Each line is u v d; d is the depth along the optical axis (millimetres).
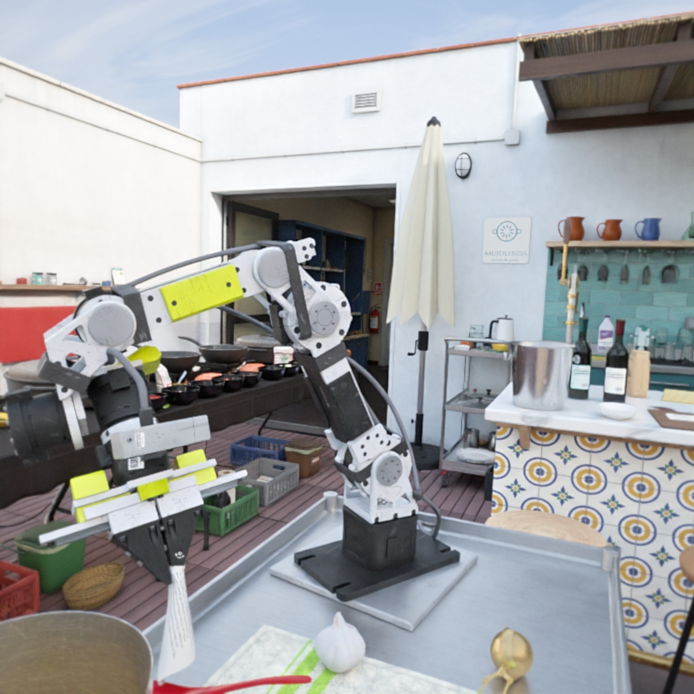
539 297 4110
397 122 4436
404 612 669
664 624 1782
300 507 3285
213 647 608
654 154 3743
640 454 1770
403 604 686
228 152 5093
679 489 1734
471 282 4301
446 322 4405
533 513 1651
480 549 862
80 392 546
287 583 744
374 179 4551
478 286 4282
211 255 675
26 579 2091
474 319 4315
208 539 2717
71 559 2373
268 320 6229
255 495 3109
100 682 370
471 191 4247
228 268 609
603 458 1815
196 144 5149
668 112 3652
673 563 1757
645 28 2400
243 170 5044
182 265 660
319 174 4745
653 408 1912
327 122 4677
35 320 3694
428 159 4000
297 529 892
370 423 721
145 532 541
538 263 4094
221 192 5252
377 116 4498
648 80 3196
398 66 4396
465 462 3715
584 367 2006
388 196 8169
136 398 586
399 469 745
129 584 2394
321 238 6964
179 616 537
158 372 2636
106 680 368
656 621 1790
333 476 3845
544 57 2783
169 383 2685
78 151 4001
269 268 626
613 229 3701
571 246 3757
